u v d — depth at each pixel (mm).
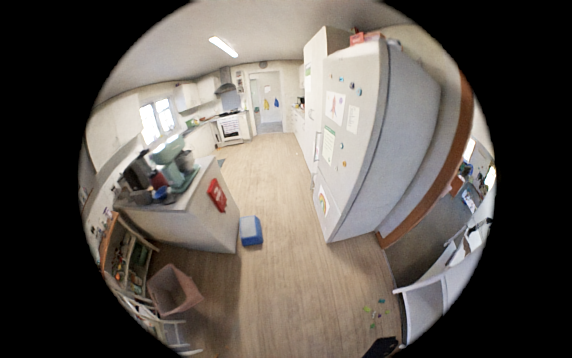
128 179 557
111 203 503
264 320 655
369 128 461
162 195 617
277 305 794
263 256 1213
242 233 1278
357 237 1297
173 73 1147
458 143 231
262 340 452
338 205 909
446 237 798
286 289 929
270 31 796
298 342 437
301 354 293
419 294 365
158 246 1101
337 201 924
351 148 650
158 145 1640
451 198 1299
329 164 1016
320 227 1461
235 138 3283
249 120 3349
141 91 760
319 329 547
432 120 369
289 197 1862
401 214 888
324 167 1149
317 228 1454
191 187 752
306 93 1557
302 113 2294
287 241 1348
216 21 304
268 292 903
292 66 2541
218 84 2605
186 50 626
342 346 302
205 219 826
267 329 571
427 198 576
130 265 498
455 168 299
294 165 2483
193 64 1234
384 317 444
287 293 895
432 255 747
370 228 1198
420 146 504
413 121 398
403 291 515
